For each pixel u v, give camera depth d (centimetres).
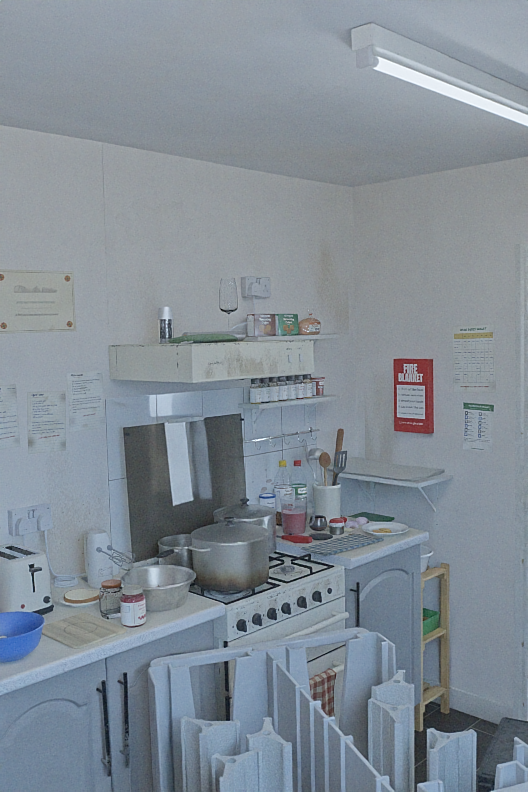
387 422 379.6
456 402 352.3
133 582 254.6
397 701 210.8
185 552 279.8
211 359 260.3
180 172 308.0
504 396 335.6
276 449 351.9
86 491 282.6
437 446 360.8
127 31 180.1
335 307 377.9
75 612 243.1
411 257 363.6
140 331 297.1
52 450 272.2
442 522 361.7
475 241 340.1
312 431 362.9
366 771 167.7
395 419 370.7
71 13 168.7
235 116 252.8
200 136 277.2
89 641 217.5
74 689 214.2
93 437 284.0
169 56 197.4
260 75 213.3
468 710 356.9
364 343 386.0
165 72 209.5
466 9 170.5
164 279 304.3
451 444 355.6
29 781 205.2
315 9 169.9
